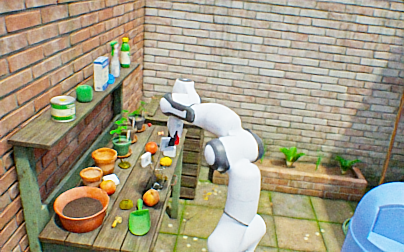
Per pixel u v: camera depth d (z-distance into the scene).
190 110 1.273
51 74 1.531
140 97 3.291
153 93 3.343
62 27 1.570
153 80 3.289
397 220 1.606
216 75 3.222
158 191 1.818
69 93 1.734
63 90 1.669
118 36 2.419
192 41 3.104
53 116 1.409
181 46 3.134
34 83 1.401
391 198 1.618
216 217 2.910
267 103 3.298
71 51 1.703
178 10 3.008
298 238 2.772
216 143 1.114
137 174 1.944
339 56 3.058
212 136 3.490
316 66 3.118
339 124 3.330
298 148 3.478
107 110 2.369
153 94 3.347
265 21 2.991
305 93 3.228
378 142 3.378
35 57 1.378
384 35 2.960
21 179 1.331
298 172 3.282
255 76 3.197
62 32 1.577
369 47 3.007
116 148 2.061
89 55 1.930
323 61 3.090
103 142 2.157
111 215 1.606
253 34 3.045
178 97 1.416
